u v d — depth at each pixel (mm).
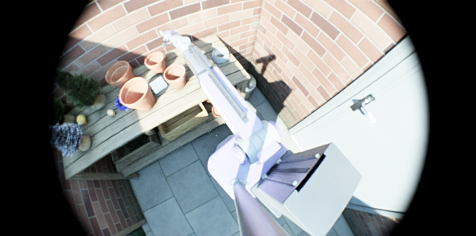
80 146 568
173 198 1292
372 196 820
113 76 689
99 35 524
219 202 1317
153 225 1163
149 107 711
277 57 1176
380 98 561
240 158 449
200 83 564
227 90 479
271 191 393
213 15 858
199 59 517
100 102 681
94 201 726
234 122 470
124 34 620
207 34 982
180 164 1424
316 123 1146
